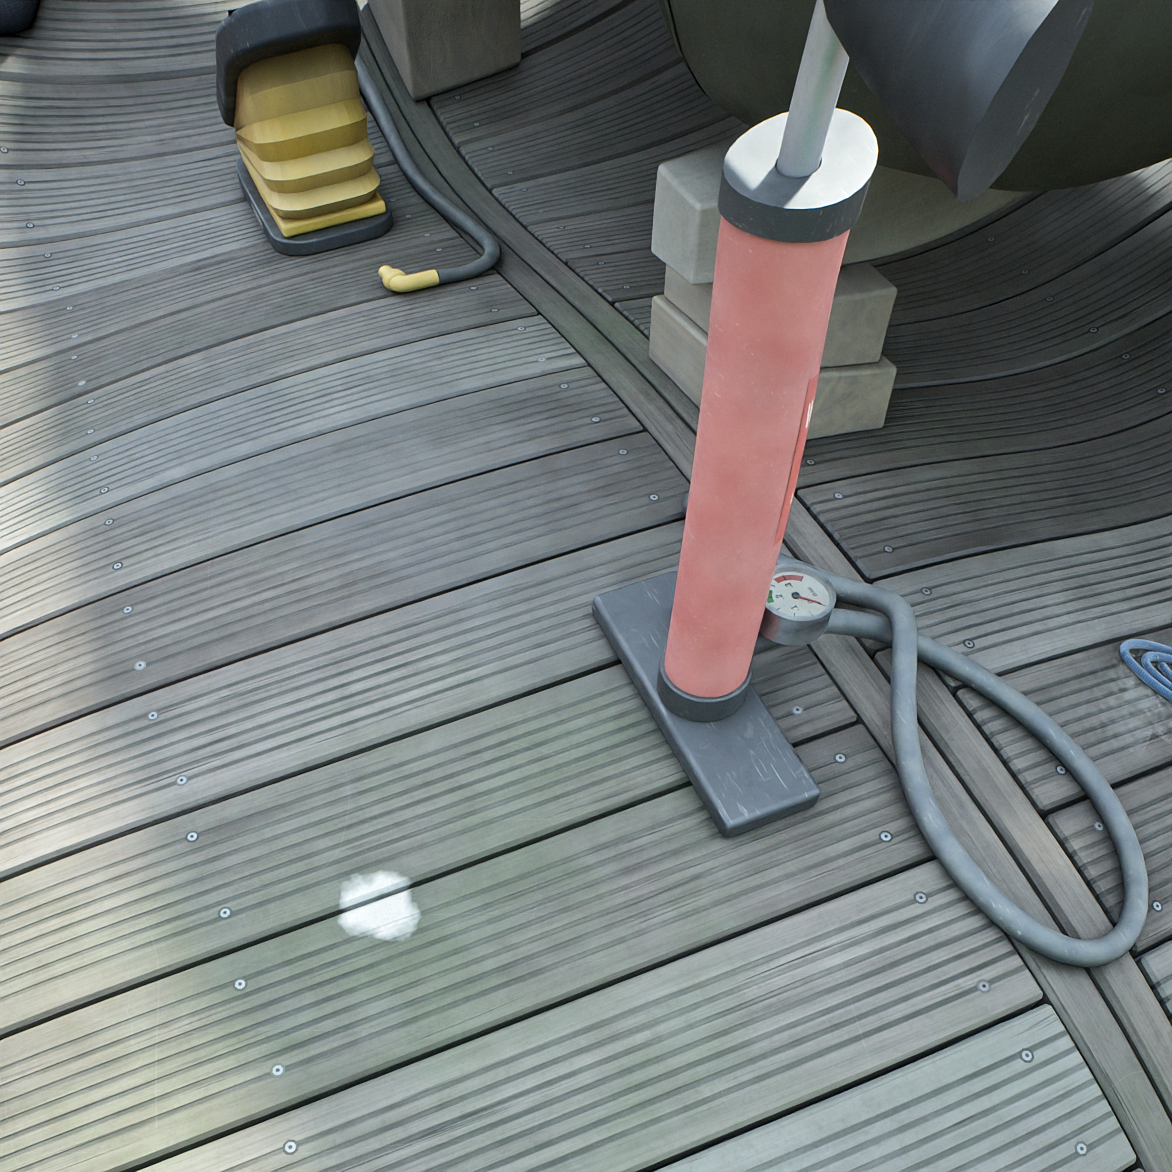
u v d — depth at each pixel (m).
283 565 0.934
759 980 0.744
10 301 1.207
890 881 0.774
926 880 0.774
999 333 1.104
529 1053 0.726
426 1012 0.743
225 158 1.339
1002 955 0.745
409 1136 0.704
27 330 1.176
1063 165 0.609
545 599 0.904
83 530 0.974
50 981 0.764
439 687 0.867
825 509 0.946
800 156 0.421
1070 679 0.855
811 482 0.967
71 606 0.929
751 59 0.676
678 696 0.797
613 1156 0.693
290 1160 0.700
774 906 0.769
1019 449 1.005
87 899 0.793
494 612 0.900
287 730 0.853
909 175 0.800
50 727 0.872
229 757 0.844
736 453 0.578
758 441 0.564
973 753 0.822
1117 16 0.553
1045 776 0.811
